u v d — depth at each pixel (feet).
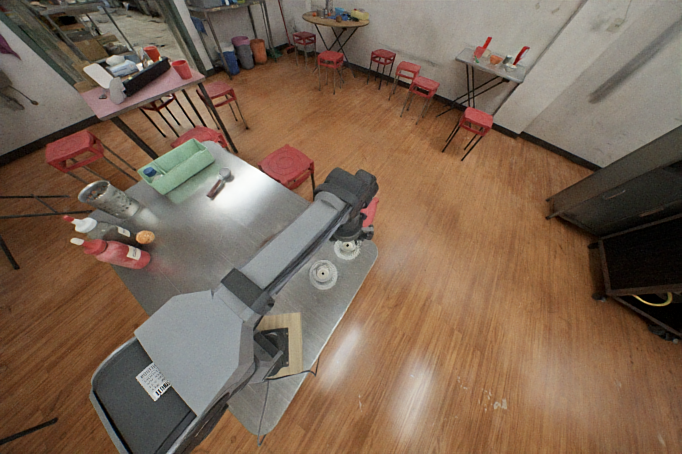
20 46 4.457
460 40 6.947
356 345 3.511
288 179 3.644
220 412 0.468
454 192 5.812
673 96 4.777
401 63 7.560
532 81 6.247
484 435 2.855
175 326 0.395
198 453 2.532
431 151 6.819
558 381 3.301
